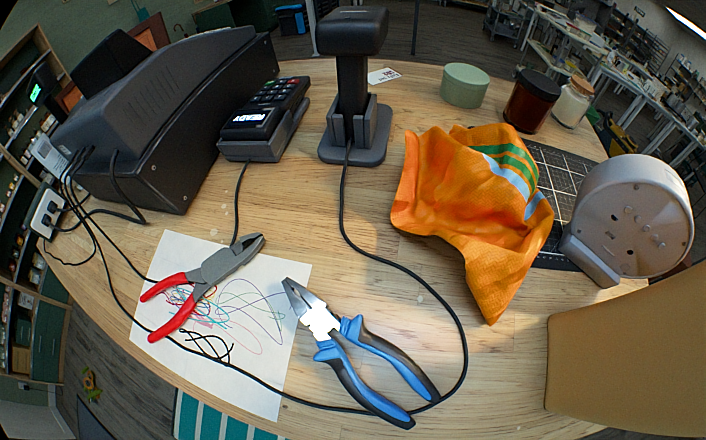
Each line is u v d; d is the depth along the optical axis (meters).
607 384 0.097
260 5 2.442
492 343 0.198
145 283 0.223
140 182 0.191
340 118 0.251
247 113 0.276
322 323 0.193
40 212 0.198
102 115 0.119
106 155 0.178
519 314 0.209
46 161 0.185
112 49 0.106
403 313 0.215
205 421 0.781
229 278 0.231
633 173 0.124
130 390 0.777
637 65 1.847
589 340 0.135
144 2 1.048
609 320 0.118
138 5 1.001
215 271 0.219
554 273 0.226
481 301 0.185
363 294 0.224
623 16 2.181
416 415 0.171
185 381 0.175
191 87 0.229
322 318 0.195
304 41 2.567
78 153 0.154
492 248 0.172
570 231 0.222
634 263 0.161
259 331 0.206
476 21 3.238
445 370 0.189
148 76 0.157
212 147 0.293
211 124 0.279
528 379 0.177
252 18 2.644
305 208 0.268
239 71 0.301
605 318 0.123
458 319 0.207
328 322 0.194
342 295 0.224
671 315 0.062
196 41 0.203
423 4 3.723
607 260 0.193
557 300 0.211
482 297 0.183
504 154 0.209
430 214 0.258
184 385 0.173
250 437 0.772
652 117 2.325
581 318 0.151
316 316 0.196
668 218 0.106
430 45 2.416
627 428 0.059
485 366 0.188
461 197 0.223
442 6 3.724
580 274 0.223
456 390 0.177
